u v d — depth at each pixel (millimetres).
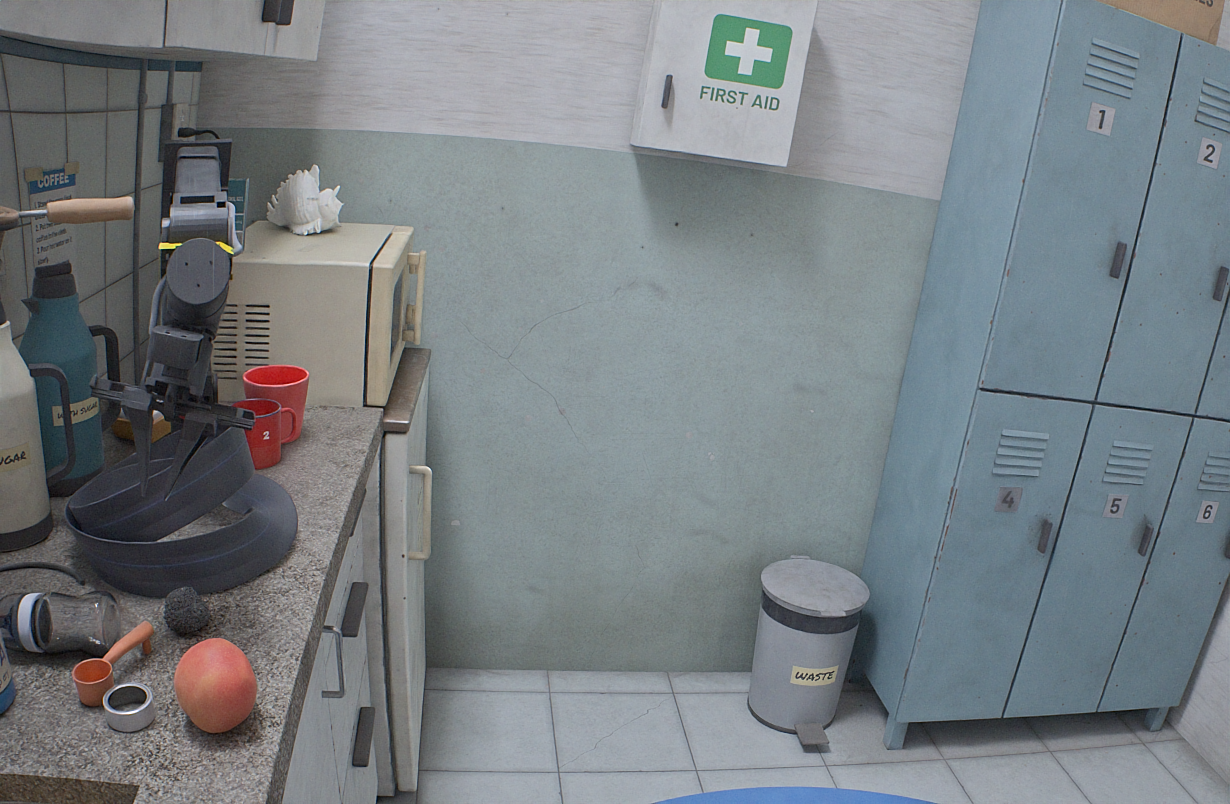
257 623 869
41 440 872
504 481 2204
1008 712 2458
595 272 2069
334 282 1416
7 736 607
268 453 1190
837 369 2346
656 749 2243
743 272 2174
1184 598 2489
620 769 2146
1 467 806
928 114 2140
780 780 2228
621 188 2008
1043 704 2486
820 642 2303
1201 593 2503
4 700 629
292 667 821
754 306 2216
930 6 2028
